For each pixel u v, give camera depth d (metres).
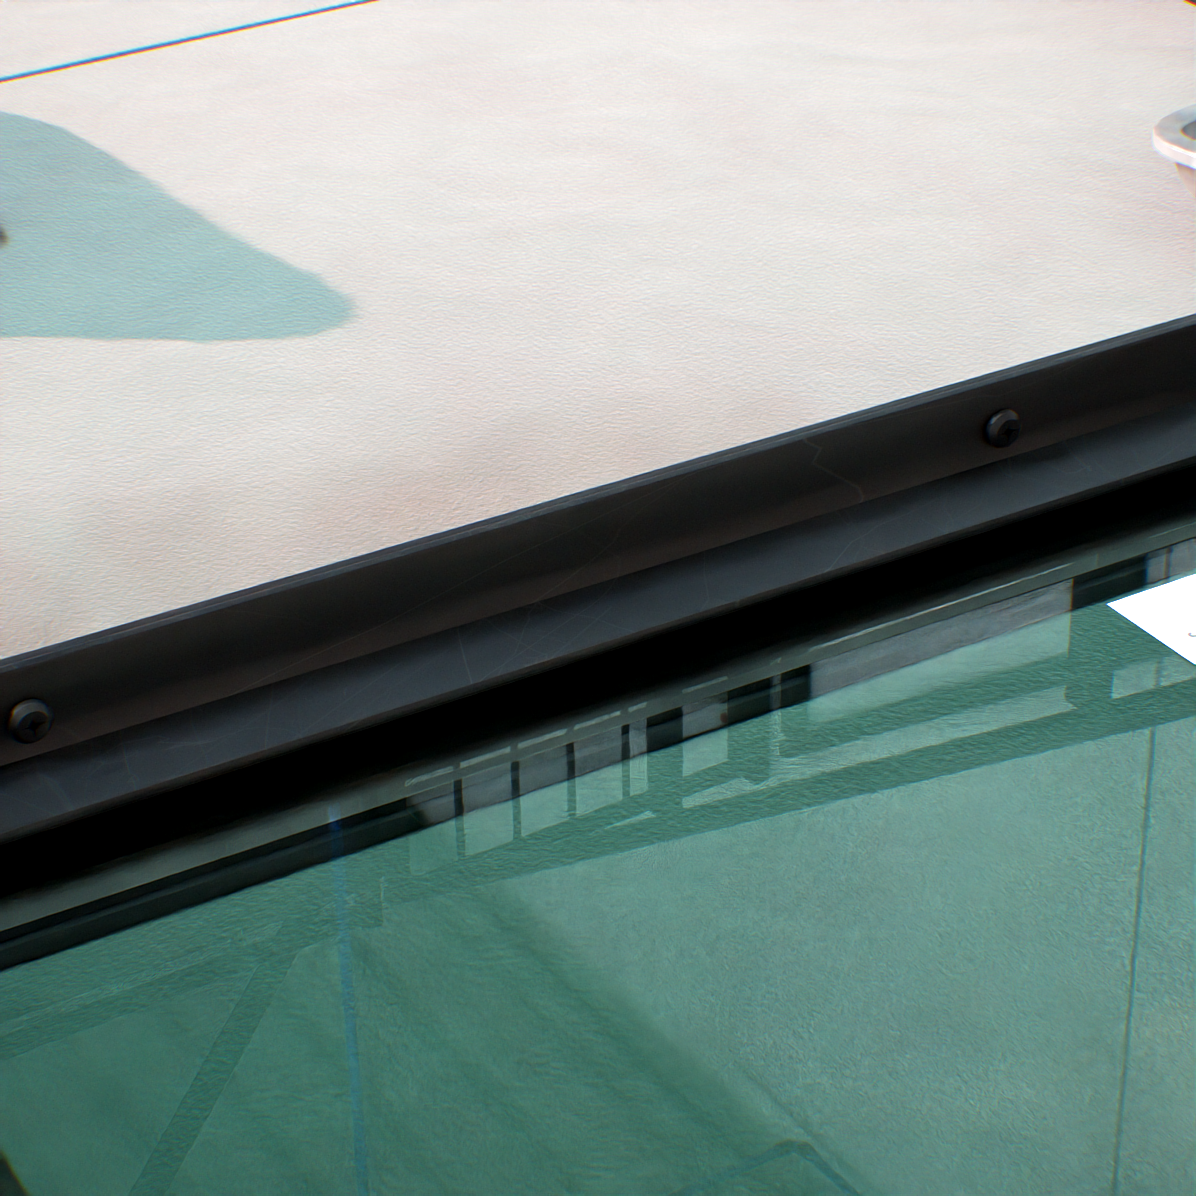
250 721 0.512
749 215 0.743
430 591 0.531
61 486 0.625
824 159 0.773
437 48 0.849
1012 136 0.785
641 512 0.548
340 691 0.520
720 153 0.778
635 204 0.750
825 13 0.869
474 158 0.778
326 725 0.510
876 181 0.760
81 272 0.720
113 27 0.869
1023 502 0.574
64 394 0.663
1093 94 0.810
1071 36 0.849
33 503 0.619
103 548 0.602
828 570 0.553
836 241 0.728
